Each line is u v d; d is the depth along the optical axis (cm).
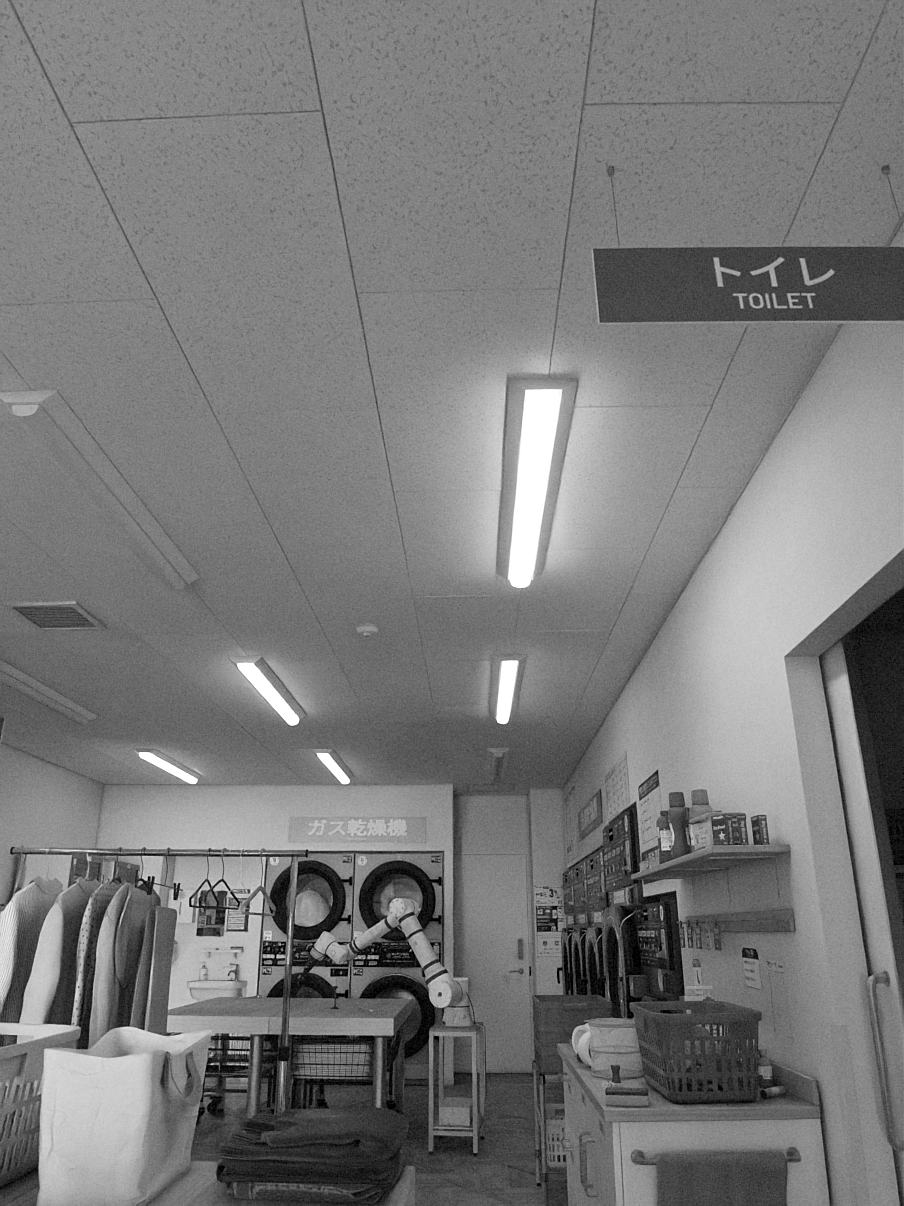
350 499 275.5
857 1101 193.5
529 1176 444.3
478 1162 472.3
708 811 268.6
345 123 145.8
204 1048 185.9
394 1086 603.0
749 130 146.5
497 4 126.2
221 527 294.4
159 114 143.6
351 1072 505.1
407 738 615.5
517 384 214.4
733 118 144.3
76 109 142.3
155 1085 157.4
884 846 202.1
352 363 209.2
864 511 184.5
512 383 215.0
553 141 149.3
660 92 139.9
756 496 255.8
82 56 133.2
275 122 145.5
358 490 269.8
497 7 126.6
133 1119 151.5
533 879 795.6
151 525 288.6
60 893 275.7
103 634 400.9
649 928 398.5
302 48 132.7
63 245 171.7
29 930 279.5
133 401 223.7
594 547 309.8
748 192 159.4
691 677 335.4
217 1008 541.9
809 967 216.1
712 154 151.4
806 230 168.0
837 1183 196.6
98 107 142.0
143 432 237.8
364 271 179.7
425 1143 515.5
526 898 829.1
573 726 579.9
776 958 240.4
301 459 252.0
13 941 267.0
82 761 706.2
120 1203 147.2
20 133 146.4
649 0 125.3
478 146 150.3
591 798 621.2
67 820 738.1
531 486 253.4
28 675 465.0
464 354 206.0
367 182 157.8
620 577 336.0
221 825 797.5
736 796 278.2
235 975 771.5
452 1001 516.9
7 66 134.4
